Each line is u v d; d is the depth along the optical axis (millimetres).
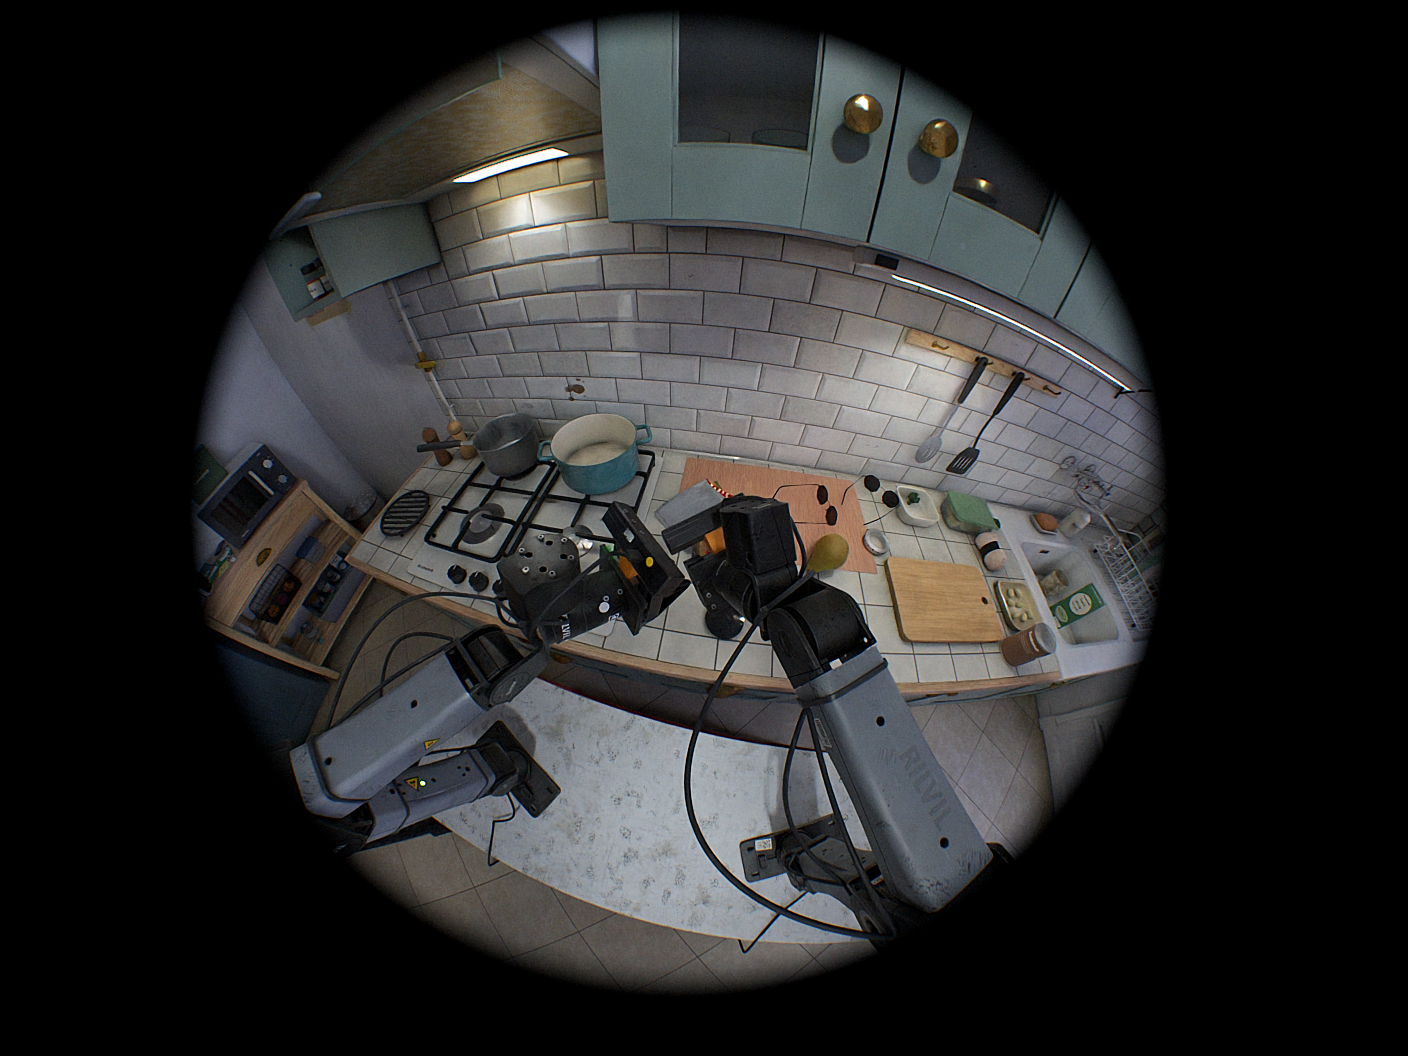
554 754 433
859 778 127
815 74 109
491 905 530
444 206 408
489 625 253
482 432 739
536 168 366
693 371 681
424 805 186
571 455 785
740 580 295
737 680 474
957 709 1021
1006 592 541
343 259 293
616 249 490
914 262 248
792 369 629
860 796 124
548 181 387
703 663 496
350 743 128
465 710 192
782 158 172
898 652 487
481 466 802
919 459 677
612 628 533
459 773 258
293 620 998
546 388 782
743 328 583
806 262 452
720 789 404
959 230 169
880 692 156
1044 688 798
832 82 110
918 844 88
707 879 299
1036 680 391
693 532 365
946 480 749
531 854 309
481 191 393
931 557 632
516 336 664
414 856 584
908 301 448
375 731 145
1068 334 218
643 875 303
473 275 542
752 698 1003
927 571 587
